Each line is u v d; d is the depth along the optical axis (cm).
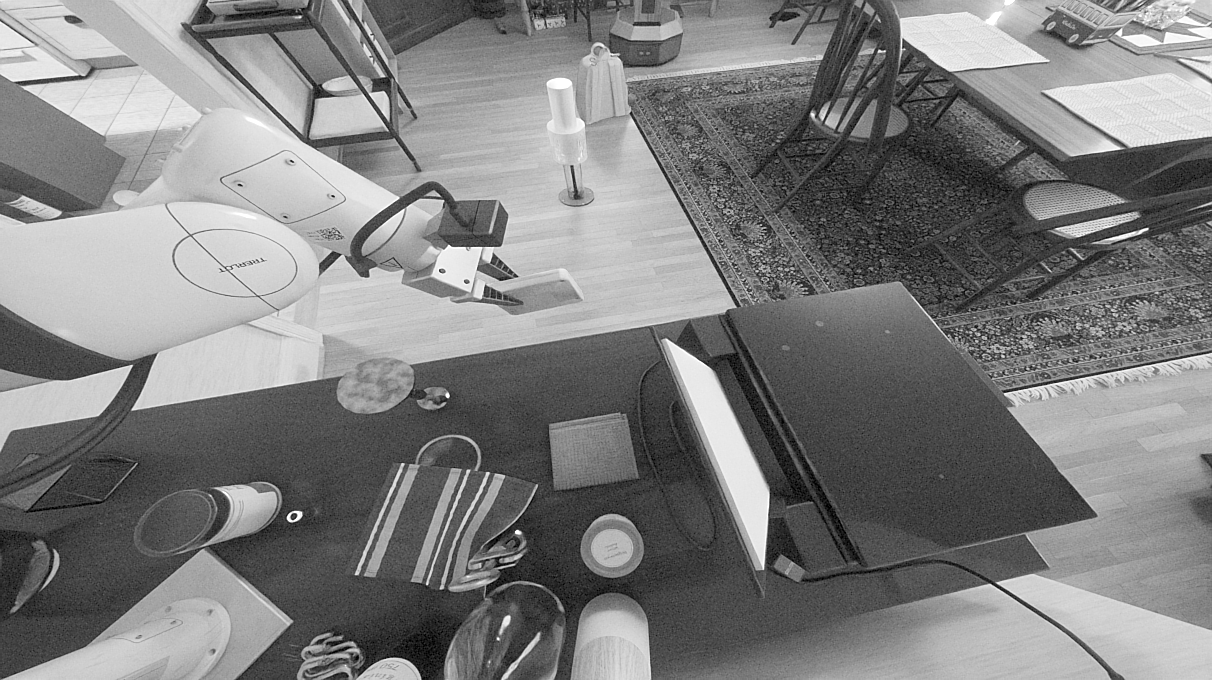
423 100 233.6
